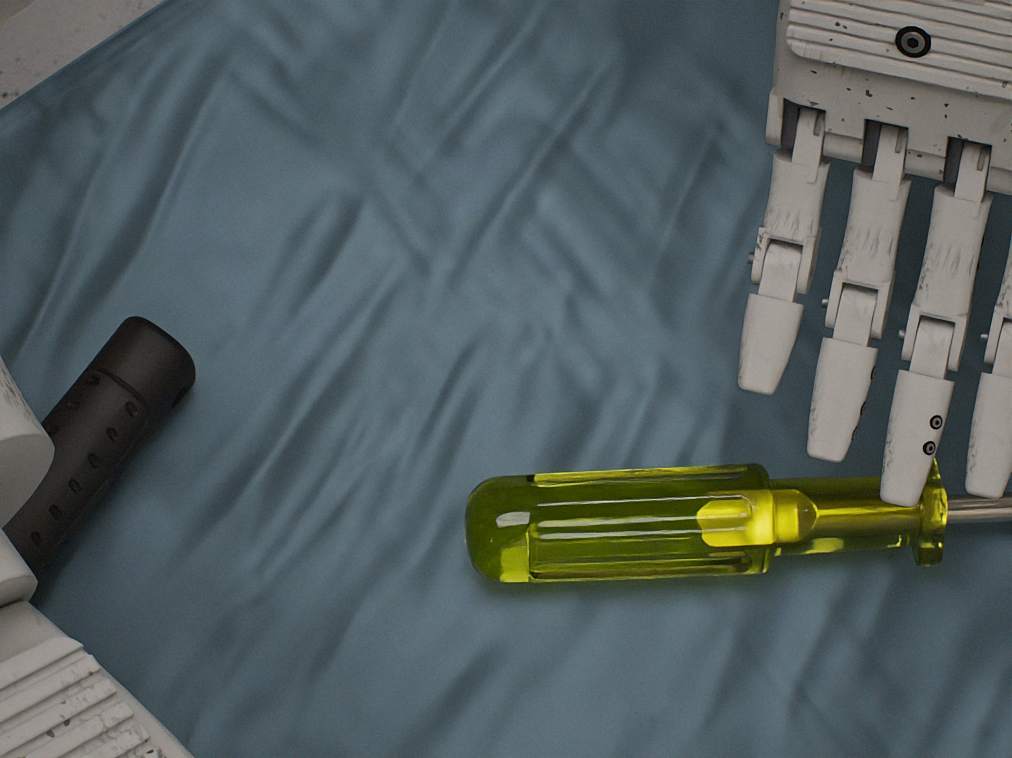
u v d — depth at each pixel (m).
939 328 0.607
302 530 0.685
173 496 0.685
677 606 0.684
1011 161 0.579
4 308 0.694
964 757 0.679
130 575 0.681
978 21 0.551
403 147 0.707
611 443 0.692
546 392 0.695
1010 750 0.679
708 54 0.715
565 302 0.700
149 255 0.698
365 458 0.689
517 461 0.691
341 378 0.693
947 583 0.688
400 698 0.677
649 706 0.679
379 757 0.674
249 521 0.685
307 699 0.676
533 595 0.684
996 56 0.555
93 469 0.649
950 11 0.553
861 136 0.588
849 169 0.710
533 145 0.708
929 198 0.709
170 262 0.698
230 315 0.696
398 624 0.681
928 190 0.710
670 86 0.713
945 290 0.601
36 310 0.694
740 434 0.694
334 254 0.700
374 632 0.680
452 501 0.688
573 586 0.684
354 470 0.689
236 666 0.677
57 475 0.645
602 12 0.717
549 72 0.713
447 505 0.688
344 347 0.695
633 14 0.717
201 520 0.684
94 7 0.713
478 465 0.690
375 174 0.705
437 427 0.692
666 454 0.692
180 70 0.709
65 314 0.694
